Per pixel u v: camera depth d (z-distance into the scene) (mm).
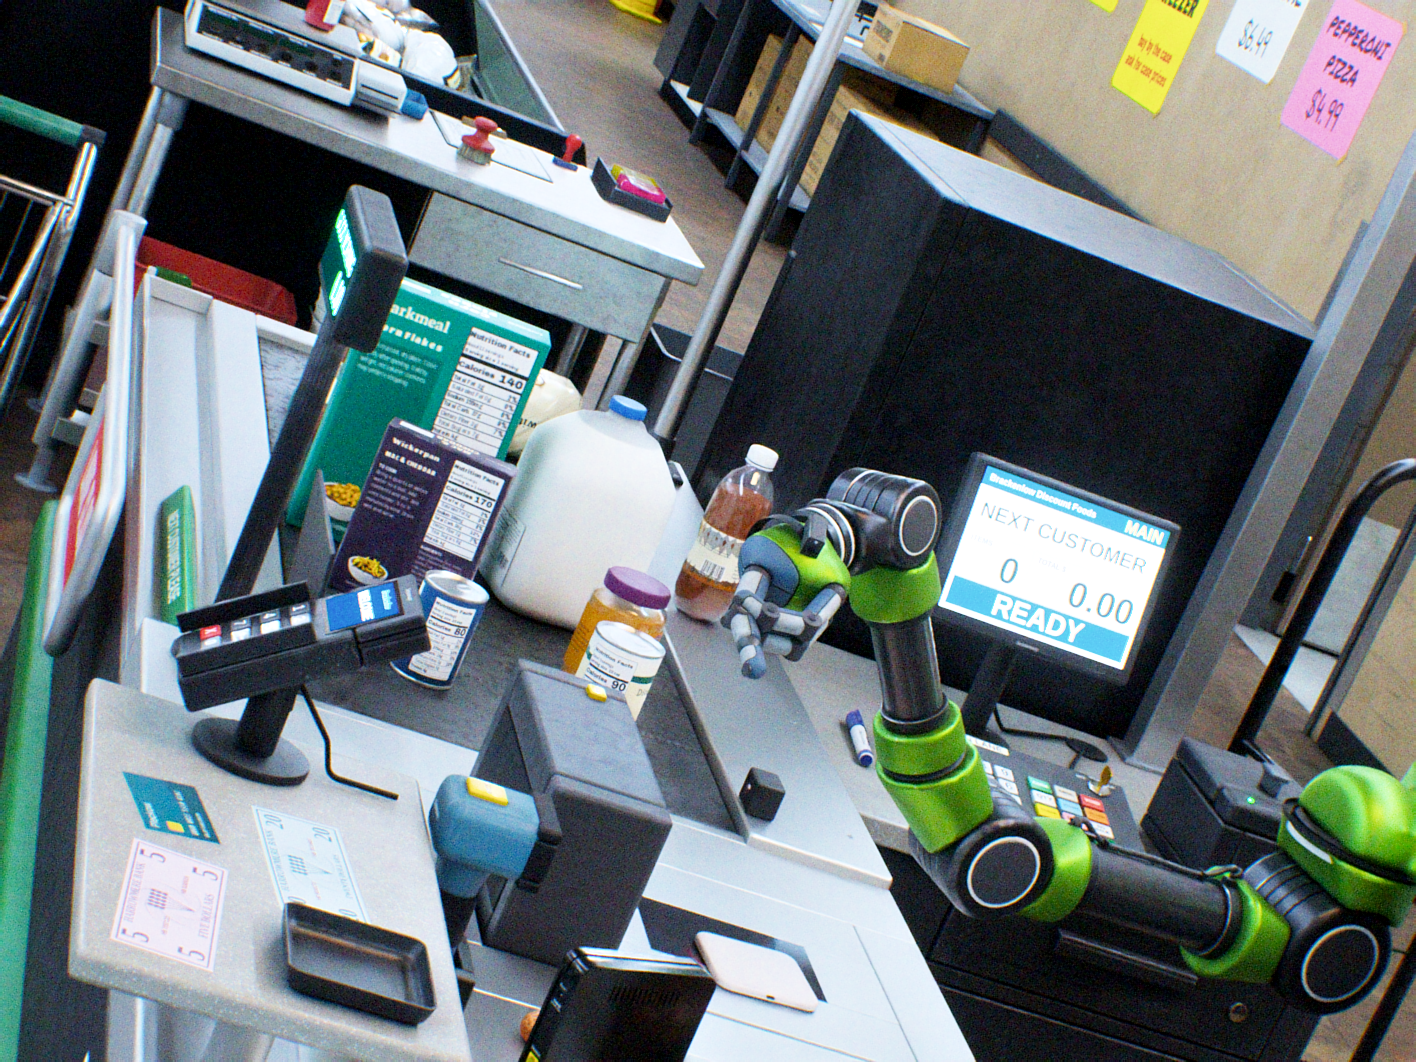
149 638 2740
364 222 2601
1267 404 3777
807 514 2411
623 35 16721
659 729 3188
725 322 10176
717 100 13947
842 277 3897
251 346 3917
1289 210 9249
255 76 5832
